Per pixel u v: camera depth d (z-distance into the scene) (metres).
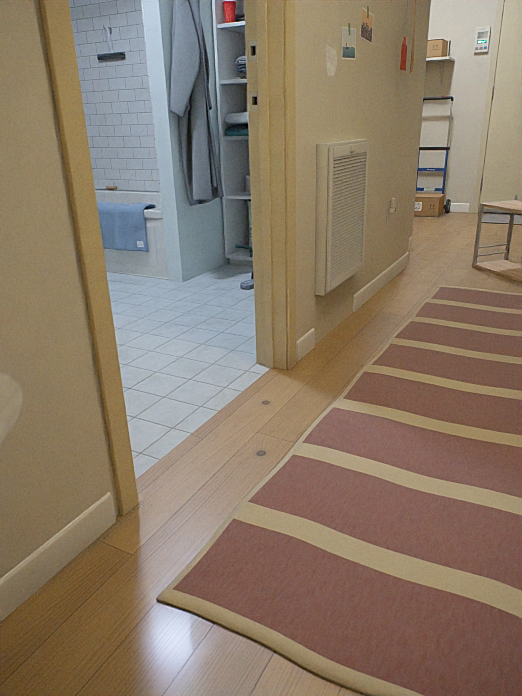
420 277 3.156
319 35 1.827
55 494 1.110
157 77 2.790
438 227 4.551
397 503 1.311
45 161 0.960
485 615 1.008
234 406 1.787
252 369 2.049
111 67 3.799
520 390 1.826
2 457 0.982
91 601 1.070
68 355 1.080
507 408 1.718
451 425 1.634
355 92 2.194
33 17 0.895
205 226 3.299
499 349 2.152
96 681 0.916
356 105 2.227
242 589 1.079
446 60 4.736
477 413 1.696
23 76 0.896
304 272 2.038
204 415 1.737
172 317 2.620
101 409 1.189
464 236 4.187
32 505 1.061
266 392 1.873
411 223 3.770
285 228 1.837
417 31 2.811
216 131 3.240
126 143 3.966
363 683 0.893
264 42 1.636
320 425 1.648
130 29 3.625
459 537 1.200
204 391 1.892
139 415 1.748
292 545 1.191
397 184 2.946
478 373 1.957
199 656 0.954
